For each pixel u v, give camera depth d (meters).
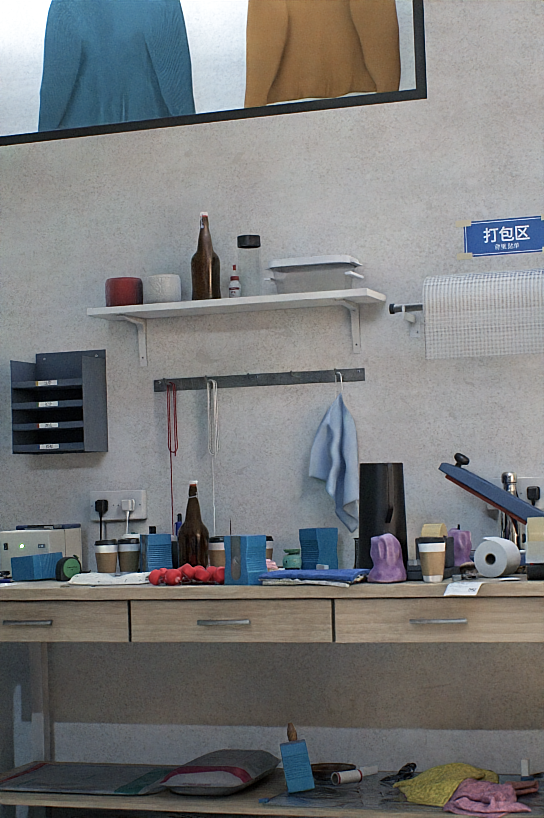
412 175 4.609
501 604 3.778
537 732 4.433
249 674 4.713
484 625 3.789
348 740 4.608
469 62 4.567
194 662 4.771
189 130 4.841
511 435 4.488
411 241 4.603
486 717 4.481
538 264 4.482
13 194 5.027
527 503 4.292
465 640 3.803
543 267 4.349
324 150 4.699
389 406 4.606
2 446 5.006
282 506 4.700
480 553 3.992
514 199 4.510
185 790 4.172
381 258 4.630
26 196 5.012
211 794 4.166
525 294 4.299
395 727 4.565
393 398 4.603
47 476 4.952
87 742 4.874
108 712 4.856
